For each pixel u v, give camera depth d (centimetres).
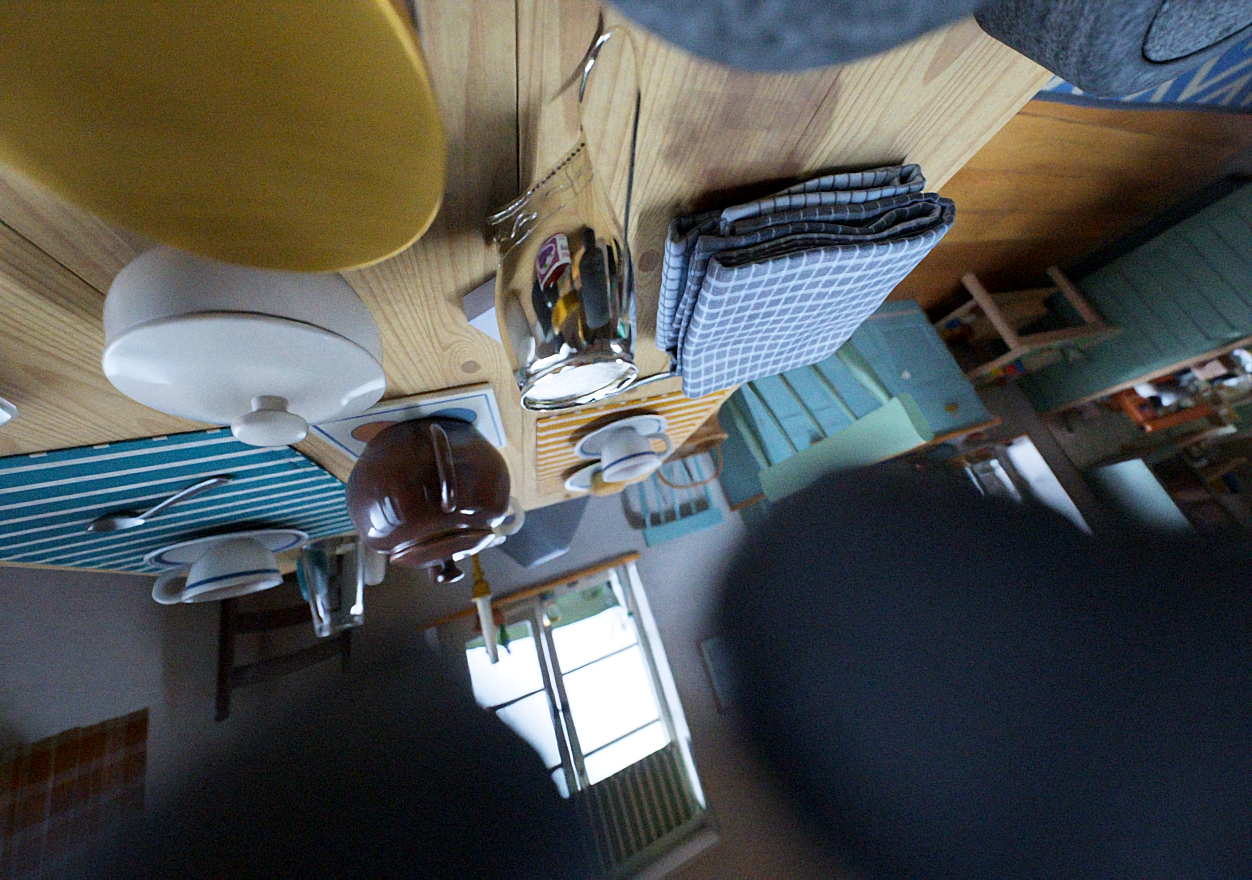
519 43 14.5
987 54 20.8
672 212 24.0
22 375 20.5
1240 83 145.2
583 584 189.1
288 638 138.5
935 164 27.3
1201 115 156.9
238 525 46.8
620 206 22.4
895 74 20.2
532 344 15.1
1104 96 16.3
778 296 25.1
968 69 21.2
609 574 194.0
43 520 33.0
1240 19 14.4
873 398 195.0
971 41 19.8
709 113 19.1
